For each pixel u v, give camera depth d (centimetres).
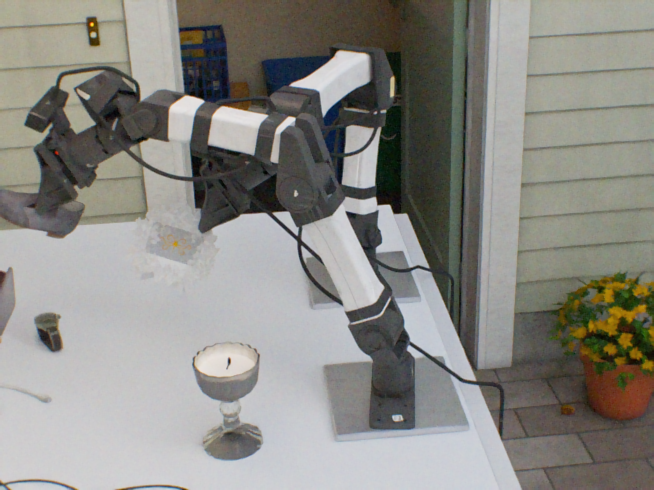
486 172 312.1
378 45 496.0
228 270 210.2
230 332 187.5
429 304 195.4
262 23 484.7
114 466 152.8
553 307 336.2
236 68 492.3
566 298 335.6
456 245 346.1
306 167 148.4
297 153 147.9
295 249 218.2
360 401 164.0
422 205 393.9
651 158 317.9
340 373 171.6
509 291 330.6
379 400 162.4
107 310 196.4
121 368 177.5
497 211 317.9
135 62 284.7
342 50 184.1
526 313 336.8
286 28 487.1
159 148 296.1
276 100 168.5
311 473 149.9
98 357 181.0
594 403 317.0
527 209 320.0
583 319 320.5
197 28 478.4
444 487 146.2
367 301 156.9
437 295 198.5
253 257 215.3
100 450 156.5
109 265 214.0
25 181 296.3
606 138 312.9
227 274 208.6
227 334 186.9
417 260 212.4
